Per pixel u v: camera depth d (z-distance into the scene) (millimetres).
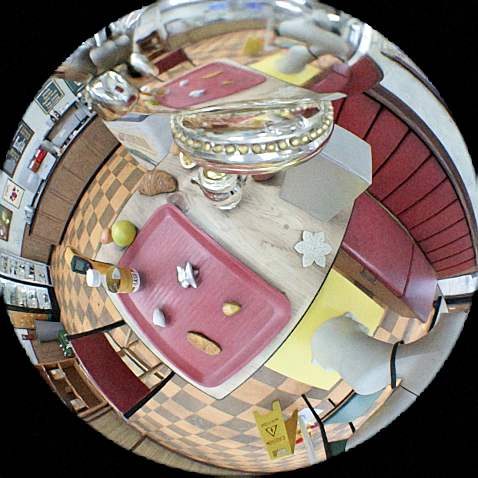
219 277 288
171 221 336
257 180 348
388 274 468
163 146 622
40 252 1020
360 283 789
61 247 1369
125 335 904
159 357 239
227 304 250
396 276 452
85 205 1500
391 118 218
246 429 477
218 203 287
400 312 571
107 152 1611
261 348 221
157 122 495
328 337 244
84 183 1483
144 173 1429
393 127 240
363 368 98
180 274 277
